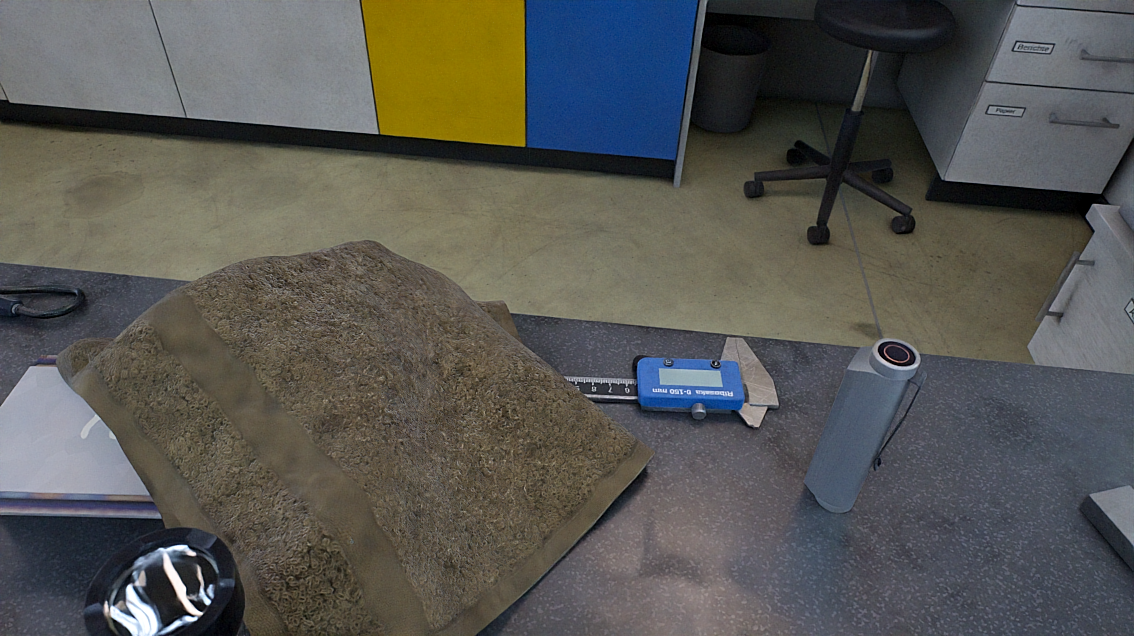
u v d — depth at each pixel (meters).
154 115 2.372
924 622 0.356
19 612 0.345
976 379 0.476
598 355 0.480
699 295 1.912
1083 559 0.384
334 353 0.371
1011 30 1.870
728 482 0.411
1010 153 2.077
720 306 1.883
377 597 0.300
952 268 2.031
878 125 2.619
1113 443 0.441
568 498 0.389
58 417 0.382
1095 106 1.969
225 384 0.346
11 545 0.369
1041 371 0.483
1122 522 0.386
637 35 1.978
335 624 0.290
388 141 2.342
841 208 2.228
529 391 0.417
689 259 2.020
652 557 0.376
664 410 0.447
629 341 0.490
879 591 0.367
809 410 0.452
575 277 1.948
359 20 2.032
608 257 2.015
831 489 0.390
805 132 2.564
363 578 0.299
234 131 2.378
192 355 0.350
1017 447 0.436
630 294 1.905
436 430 0.385
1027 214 2.238
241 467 0.329
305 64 2.130
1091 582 0.374
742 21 2.581
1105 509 0.392
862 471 0.376
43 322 0.485
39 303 0.498
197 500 0.325
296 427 0.337
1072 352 1.494
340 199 2.173
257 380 0.348
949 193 2.251
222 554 0.212
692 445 0.429
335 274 0.418
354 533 0.306
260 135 2.377
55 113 2.406
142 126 2.403
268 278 0.388
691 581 0.367
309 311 0.387
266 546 0.302
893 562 0.379
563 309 1.855
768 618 0.355
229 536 0.313
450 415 0.399
